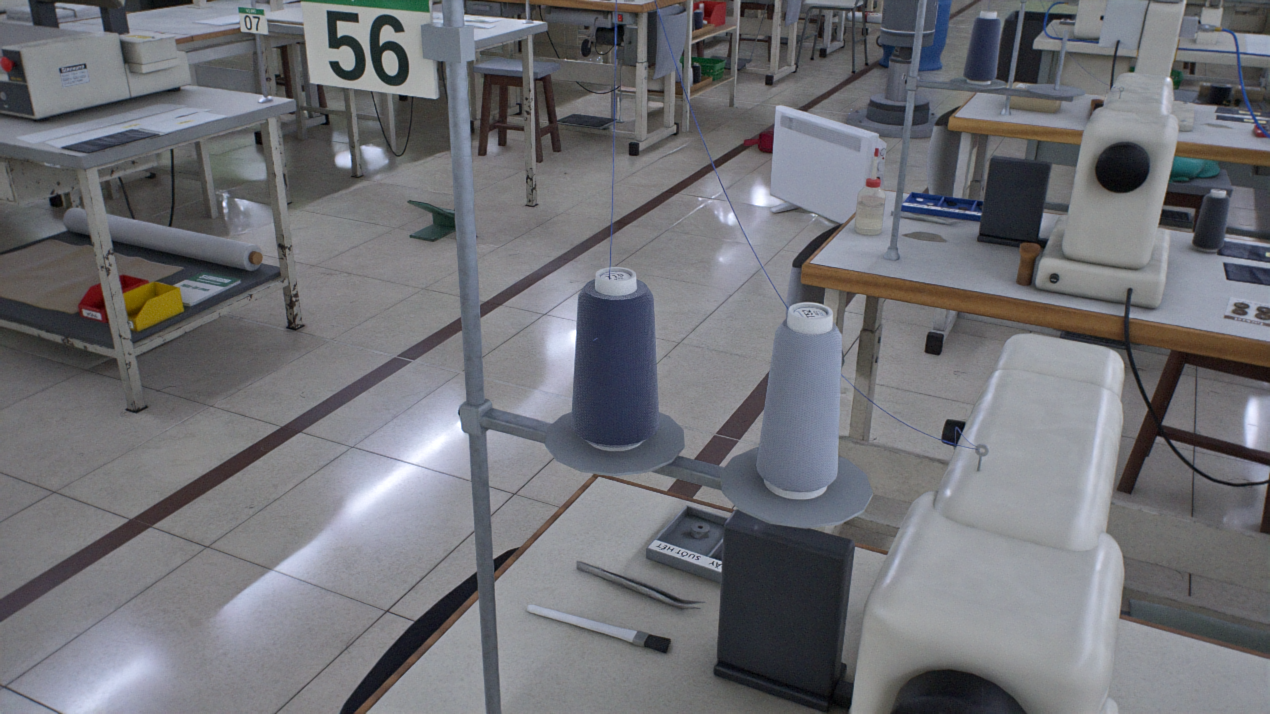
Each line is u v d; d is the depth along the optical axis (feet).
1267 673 3.284
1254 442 9.557
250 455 9.132
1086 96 11.033
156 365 10.678
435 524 8.242
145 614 7.241
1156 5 9.484
